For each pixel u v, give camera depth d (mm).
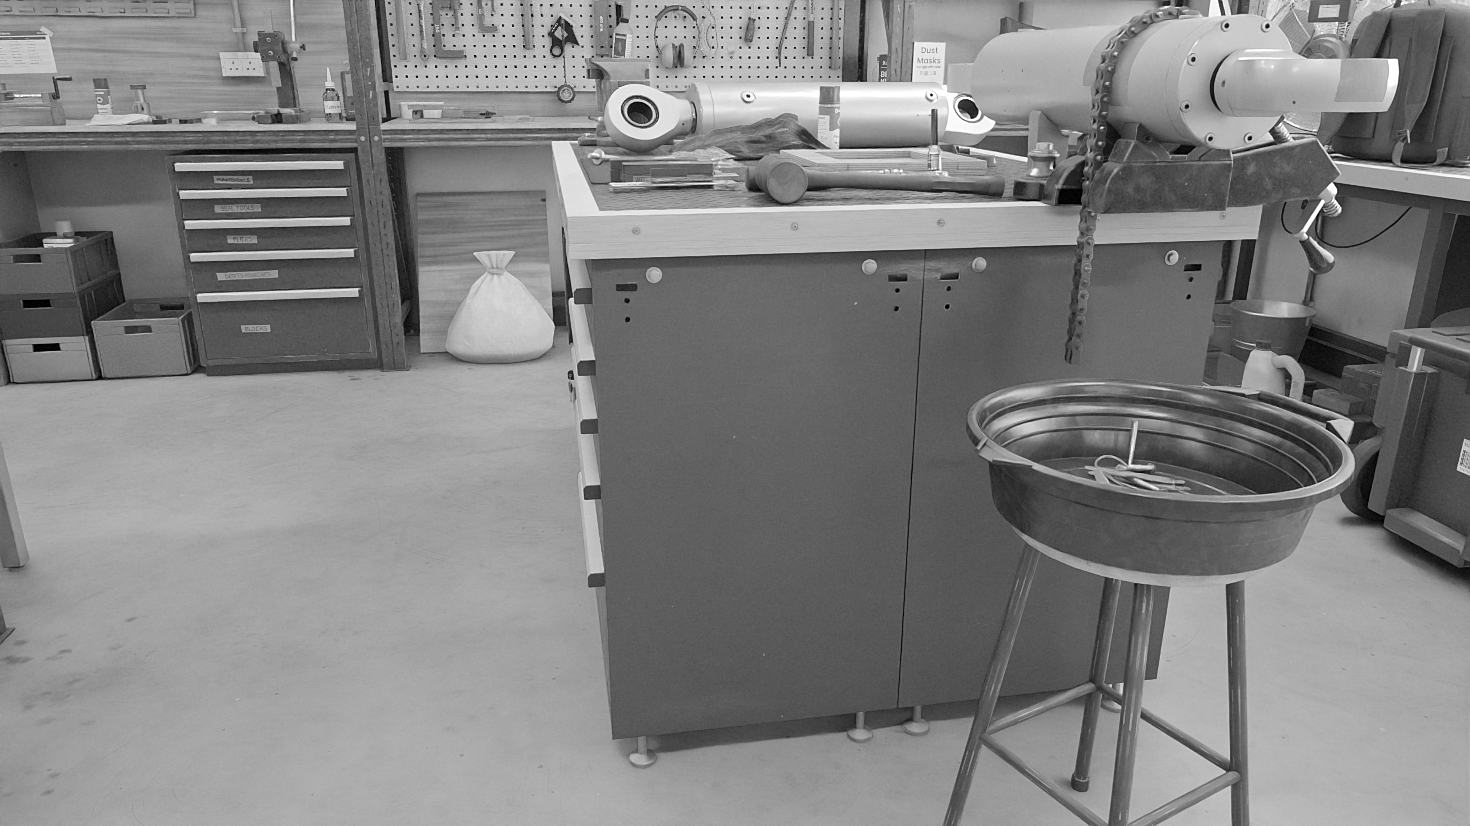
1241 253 4146
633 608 1557
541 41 4085
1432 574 2323
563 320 4556
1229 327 3972
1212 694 1875
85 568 2338
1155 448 1411
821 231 1406
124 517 2604
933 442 1562
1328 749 1723
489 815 1567
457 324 3923
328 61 3984
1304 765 1683
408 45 4001
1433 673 1941
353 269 3744
